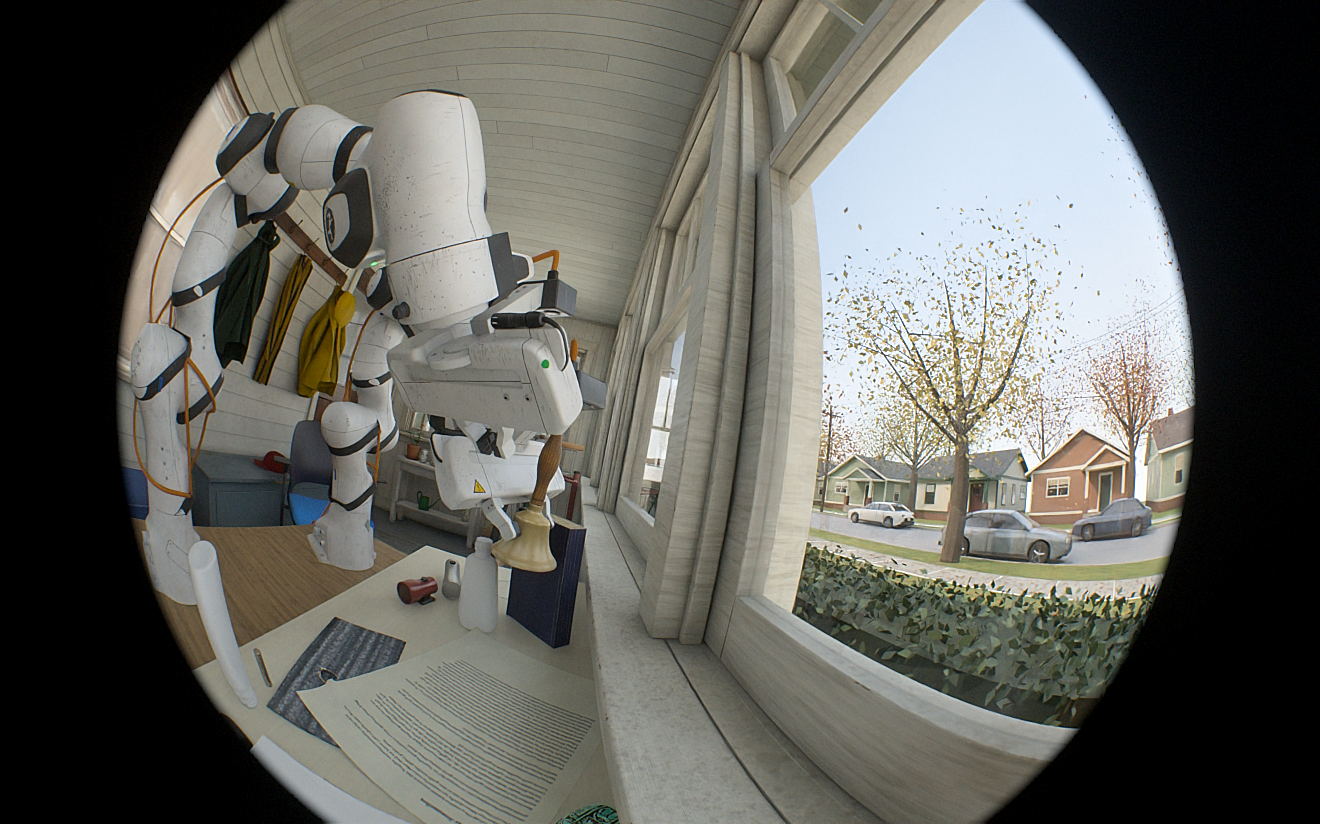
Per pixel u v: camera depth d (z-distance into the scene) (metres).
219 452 0.628
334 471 0.505
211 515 0.379
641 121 1.106
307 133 0.137
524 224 1.901
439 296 0.185
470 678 0.229
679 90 0.930
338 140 0.177
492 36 0.641
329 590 0.356
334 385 1.501
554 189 1.575
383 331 0.601
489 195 1.624
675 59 0.790
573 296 0.364
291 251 1.018
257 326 0.891
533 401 0.229
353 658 0.161
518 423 0.245
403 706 0.142
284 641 0.107
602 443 2.118
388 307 0.562
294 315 1.206
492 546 0.336
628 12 0.598
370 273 1.999
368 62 0.531
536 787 0.112
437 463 0.297
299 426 1.000
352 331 4.767
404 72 0.683
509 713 0.196
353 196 0.141
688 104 0.991
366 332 0.581
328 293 1.500
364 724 0.092
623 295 2.704
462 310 0.199
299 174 0.164
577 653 0.348
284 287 1.016
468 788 0.086
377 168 0.134
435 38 0.566
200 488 0.362
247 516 0.635
